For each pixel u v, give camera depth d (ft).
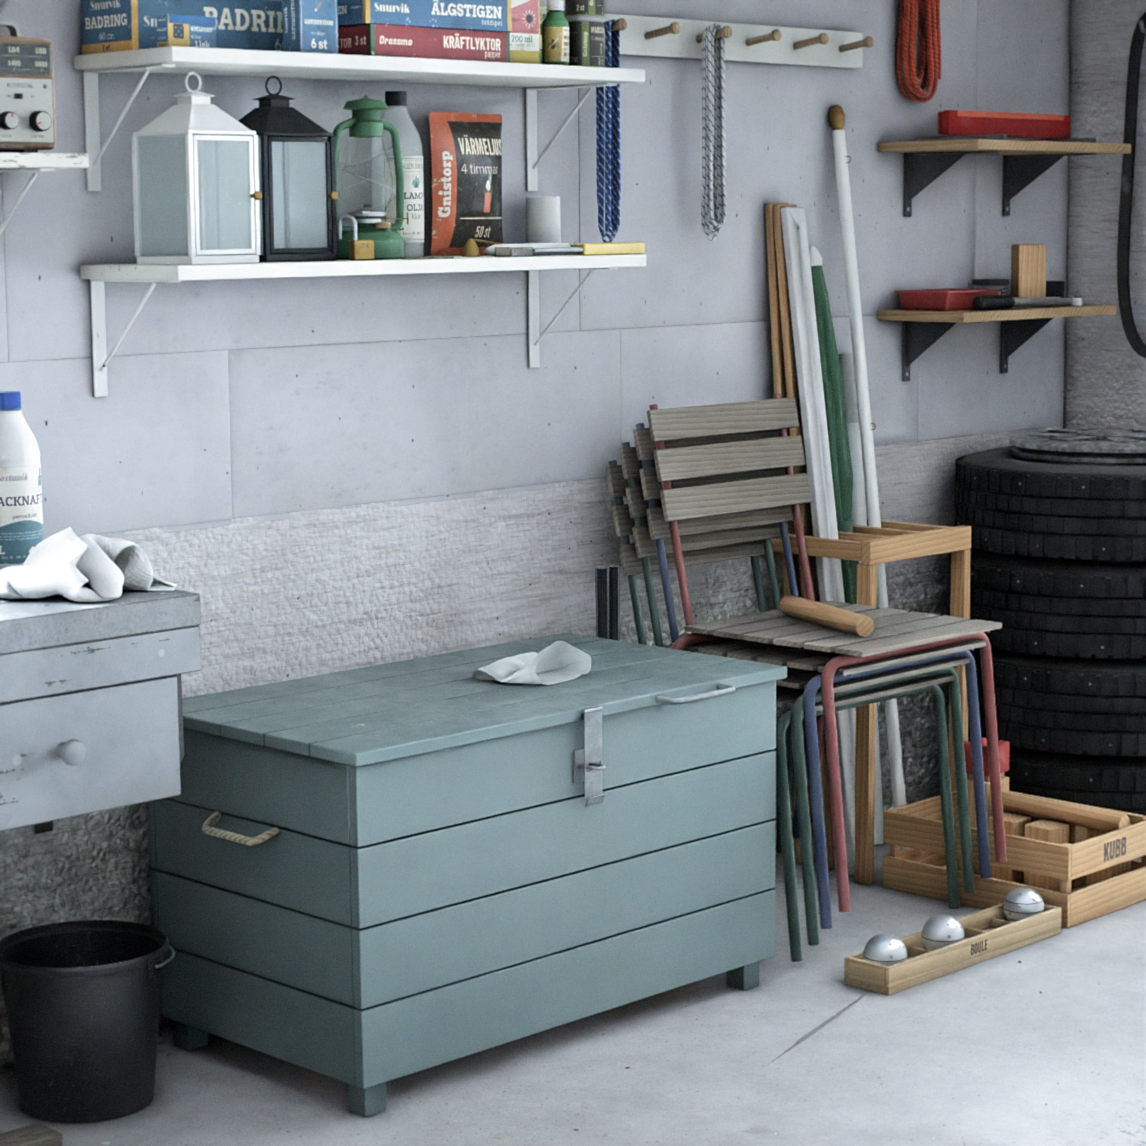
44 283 12.271
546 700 12.635
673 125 15.328
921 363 17.310
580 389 14.972
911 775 17.672
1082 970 14.008
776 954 14.383
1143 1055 12.573
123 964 11.628
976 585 16.840
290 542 13.532
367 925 11.621
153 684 11.388
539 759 12.321
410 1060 11.893
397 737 11.763
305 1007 11.942
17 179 12.107
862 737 15.736
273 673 13.525
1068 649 16.313
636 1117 11.787
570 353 14.885
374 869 11.620
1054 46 18.090
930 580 17.615
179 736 11.609
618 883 12.809
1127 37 17.897
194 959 12.545
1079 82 18.215
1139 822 15.515
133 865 12.975
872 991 13.673
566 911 12.557
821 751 15.789
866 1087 12.157
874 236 16.816
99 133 12.389
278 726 12.042
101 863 12.855
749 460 15.157
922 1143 11.410
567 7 13.884
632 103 15.056
